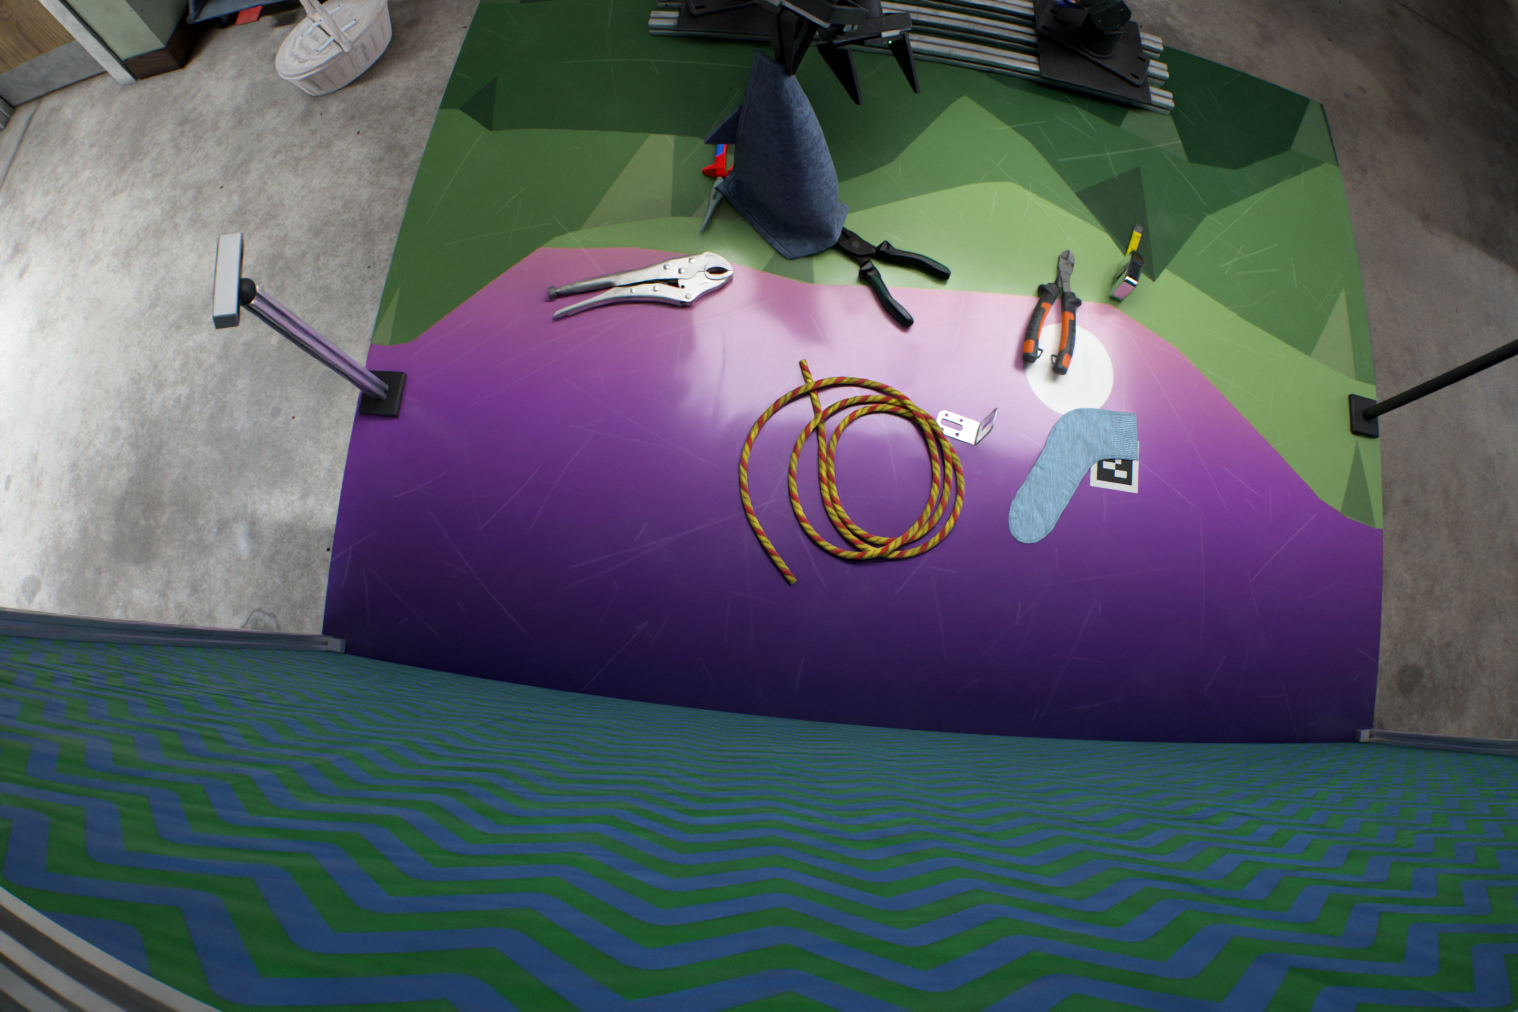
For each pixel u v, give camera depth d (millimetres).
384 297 1082
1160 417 1068
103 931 117
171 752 284
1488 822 334
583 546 1039
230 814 230
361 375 977
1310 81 2064
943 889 285
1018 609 1033
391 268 1088
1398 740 924
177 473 1856
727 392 1066
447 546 1038
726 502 1048
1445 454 1897
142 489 1850
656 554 1039
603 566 1036
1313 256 1110
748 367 1070
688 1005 166
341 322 1909
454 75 1134
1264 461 1063
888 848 350
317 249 1938
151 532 1835
